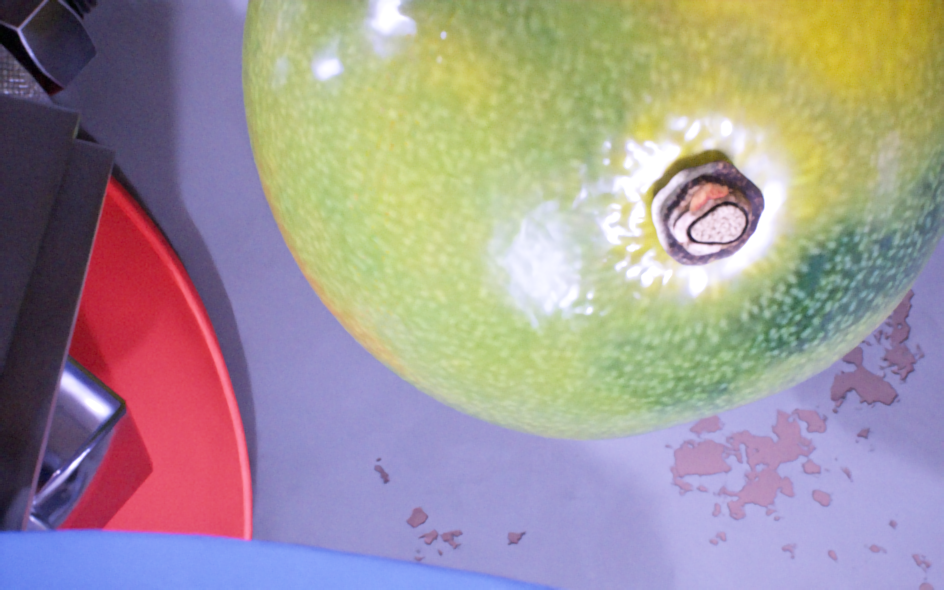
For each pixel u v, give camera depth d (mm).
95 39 264
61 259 101
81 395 231
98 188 110
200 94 262
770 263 196
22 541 52
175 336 262
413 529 272
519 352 198
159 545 53
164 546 53
